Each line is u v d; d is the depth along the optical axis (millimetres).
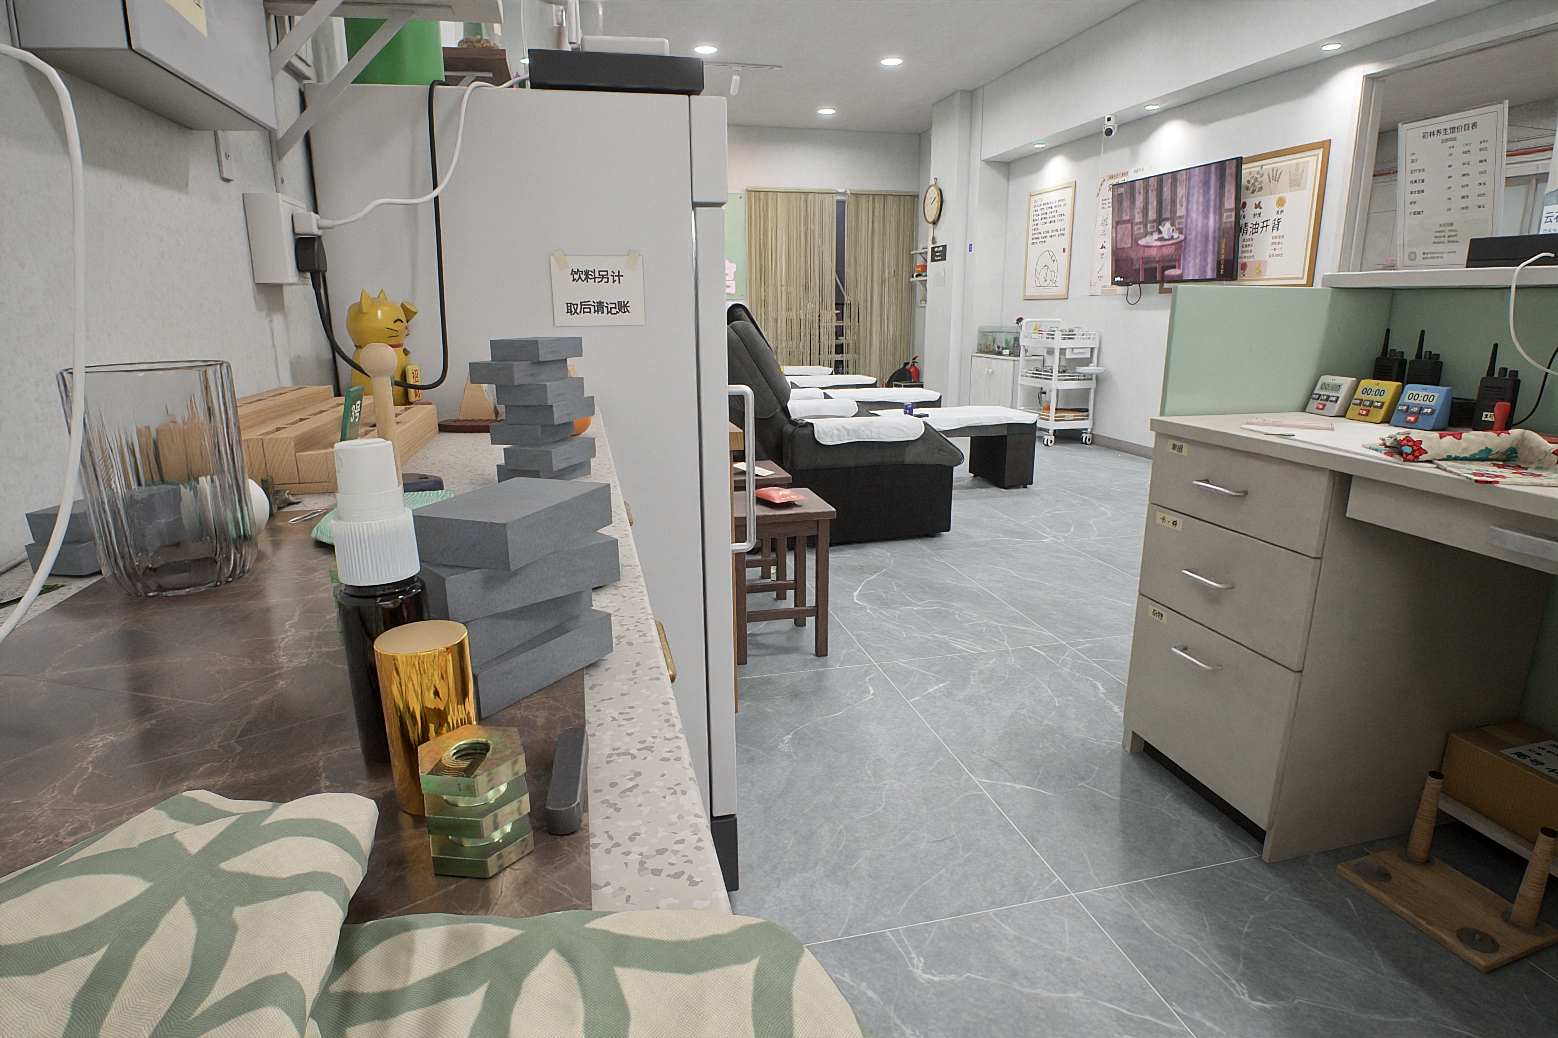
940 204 7283
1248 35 4023
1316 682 1370
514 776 179
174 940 133
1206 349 1641
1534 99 6010
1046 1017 1141
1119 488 4534
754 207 8321
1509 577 1421
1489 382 1422
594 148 1050
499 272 1061
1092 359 5872
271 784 213
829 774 1766
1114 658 2333
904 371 8729
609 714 259
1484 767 1404
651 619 339
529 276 1070
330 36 1103
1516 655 1477
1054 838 1539
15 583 387
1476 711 1488
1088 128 5561
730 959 142
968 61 6018
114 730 240
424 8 859
